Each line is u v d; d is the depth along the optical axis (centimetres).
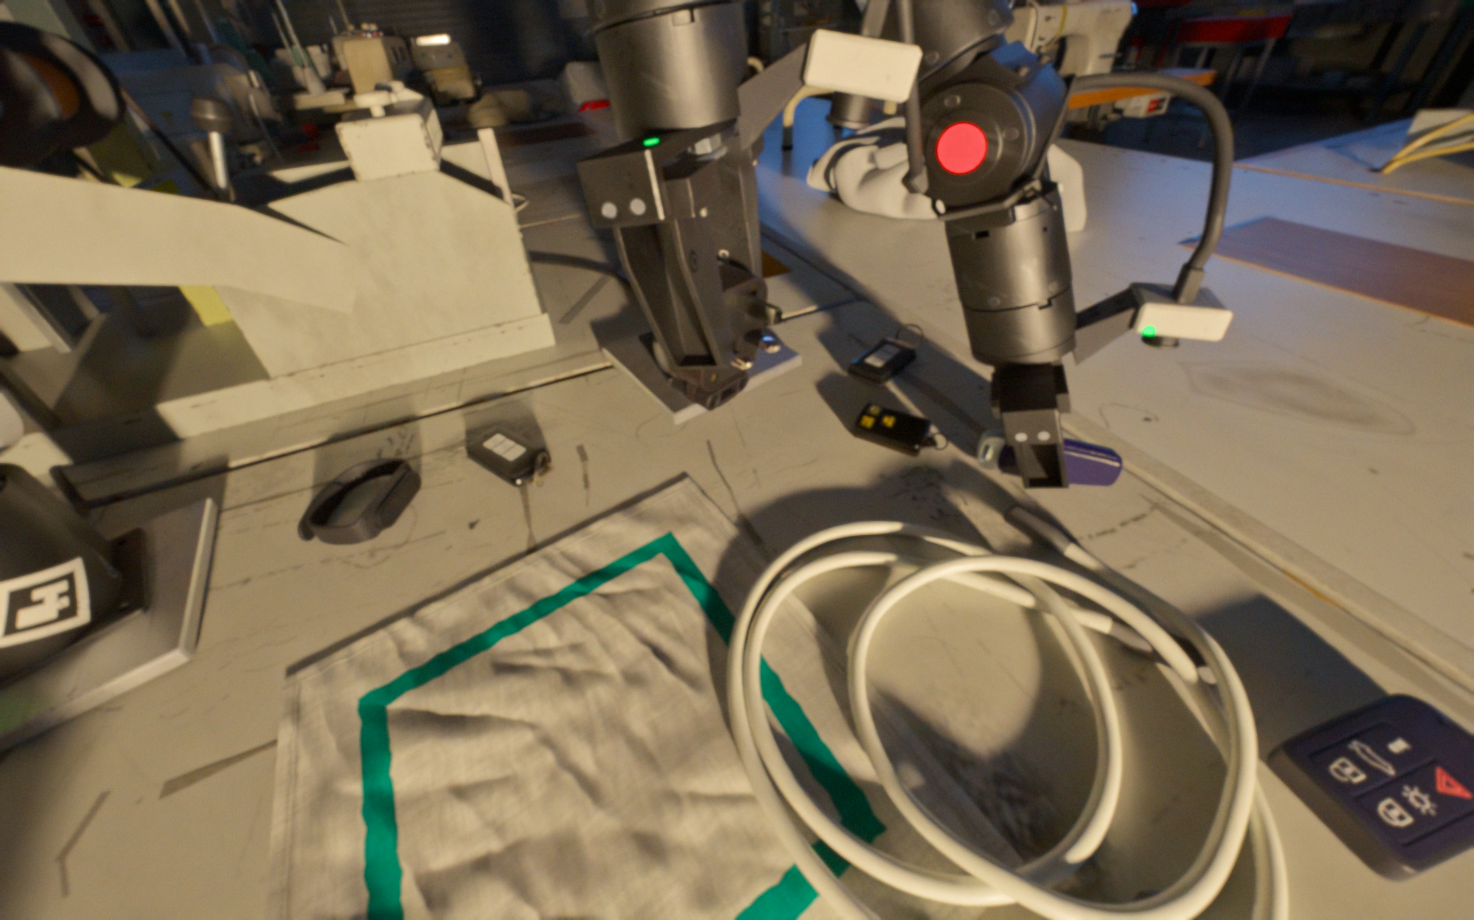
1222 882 19.1
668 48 18.2
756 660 26.6
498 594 31.7
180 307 63.8
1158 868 19.9
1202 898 18.6
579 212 97.2
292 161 105.4
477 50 657.7
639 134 20.1
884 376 45.5
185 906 21.1
